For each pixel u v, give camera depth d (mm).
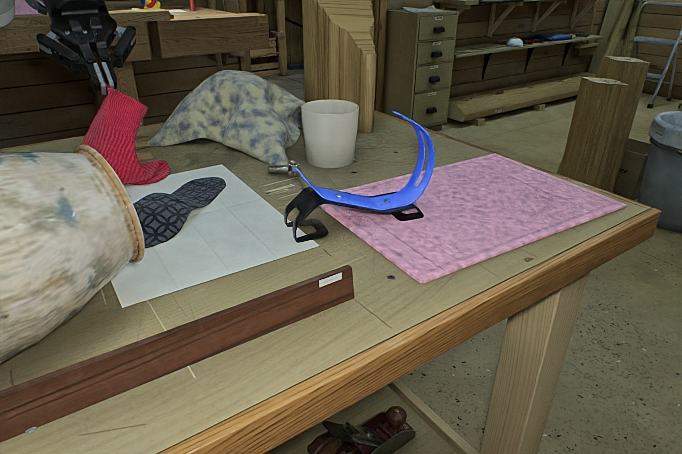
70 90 2381
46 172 367
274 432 363
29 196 346
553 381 784
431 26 3138
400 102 3383
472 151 837
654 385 1442
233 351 406
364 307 458
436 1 3411
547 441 1271
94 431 336
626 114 2342
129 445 327
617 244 600
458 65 3826
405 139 892
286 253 540
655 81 4427
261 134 796
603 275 1947
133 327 431
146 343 367
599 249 575
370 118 910
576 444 1264
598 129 2295
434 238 565
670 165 2174
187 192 675
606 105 2244
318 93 929
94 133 671
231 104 862
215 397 363
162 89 2625
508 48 3677
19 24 1629
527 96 4010
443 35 3225
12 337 345
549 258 537
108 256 392
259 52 5126
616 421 1328
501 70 4140
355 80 888
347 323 438
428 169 597
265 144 788
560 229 587
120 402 358
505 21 3939
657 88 4148
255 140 795
